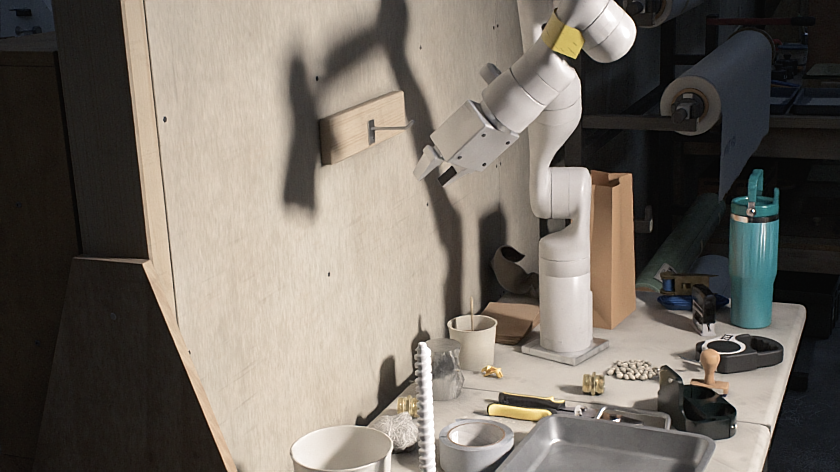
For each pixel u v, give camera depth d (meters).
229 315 1.569
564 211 2.074
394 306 2.080
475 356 2.096
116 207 1.396
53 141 1.404
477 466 1.702
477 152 1.588
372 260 1.980
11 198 1.452
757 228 2.191
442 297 2.295
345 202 1.870
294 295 1.733
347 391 1.924
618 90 3.540
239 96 1.555
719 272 3.579
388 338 2.065
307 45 1.719
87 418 1.478
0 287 1.498
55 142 1.403
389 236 2.039
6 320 1.509
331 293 1.846
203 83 1.475
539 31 1.817
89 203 1.409
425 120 2.154
